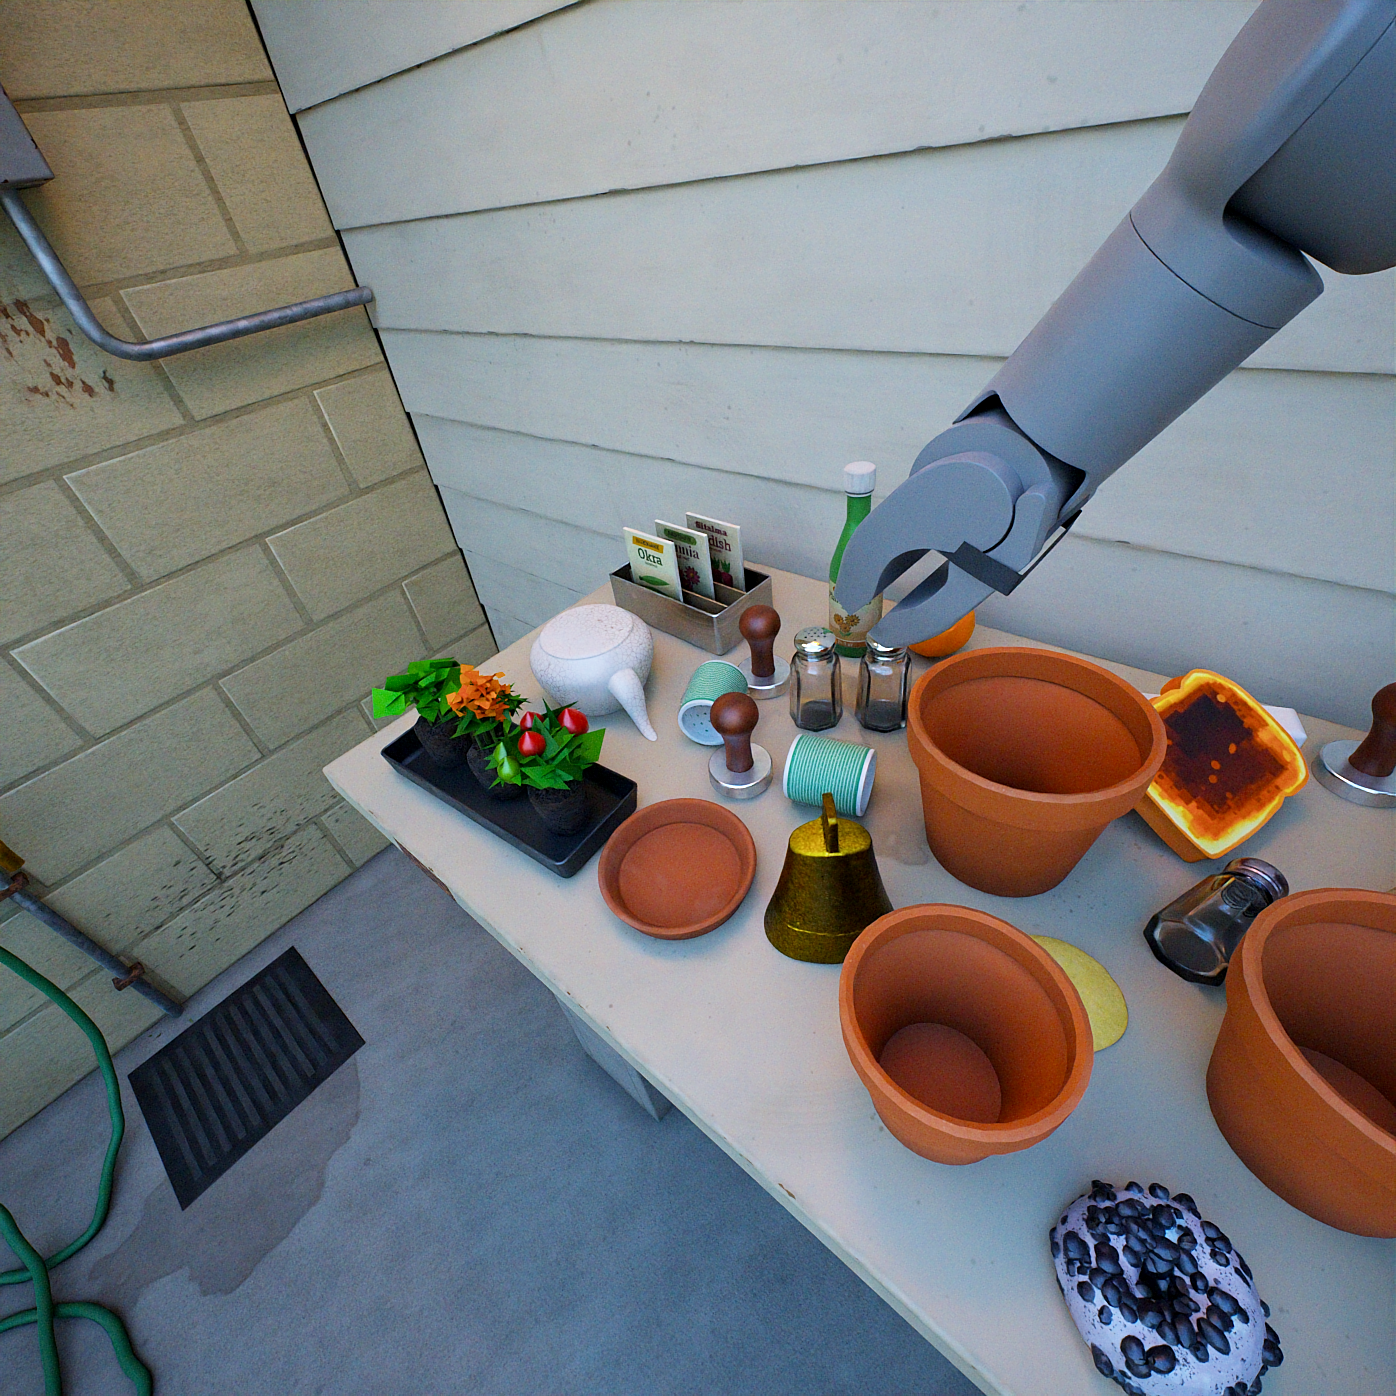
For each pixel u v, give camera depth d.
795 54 0.563
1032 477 0.274
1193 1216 0.311
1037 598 0.692
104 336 0.939
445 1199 1.067
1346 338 0.446
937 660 0.688
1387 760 0.483
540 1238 1.011
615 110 0.696
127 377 1.011
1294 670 0.576
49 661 1.054
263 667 1.300
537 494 1.195
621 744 0.656
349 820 1.558
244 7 0.970
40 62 0.848
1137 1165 0.350
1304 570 0.530
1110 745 0.448
